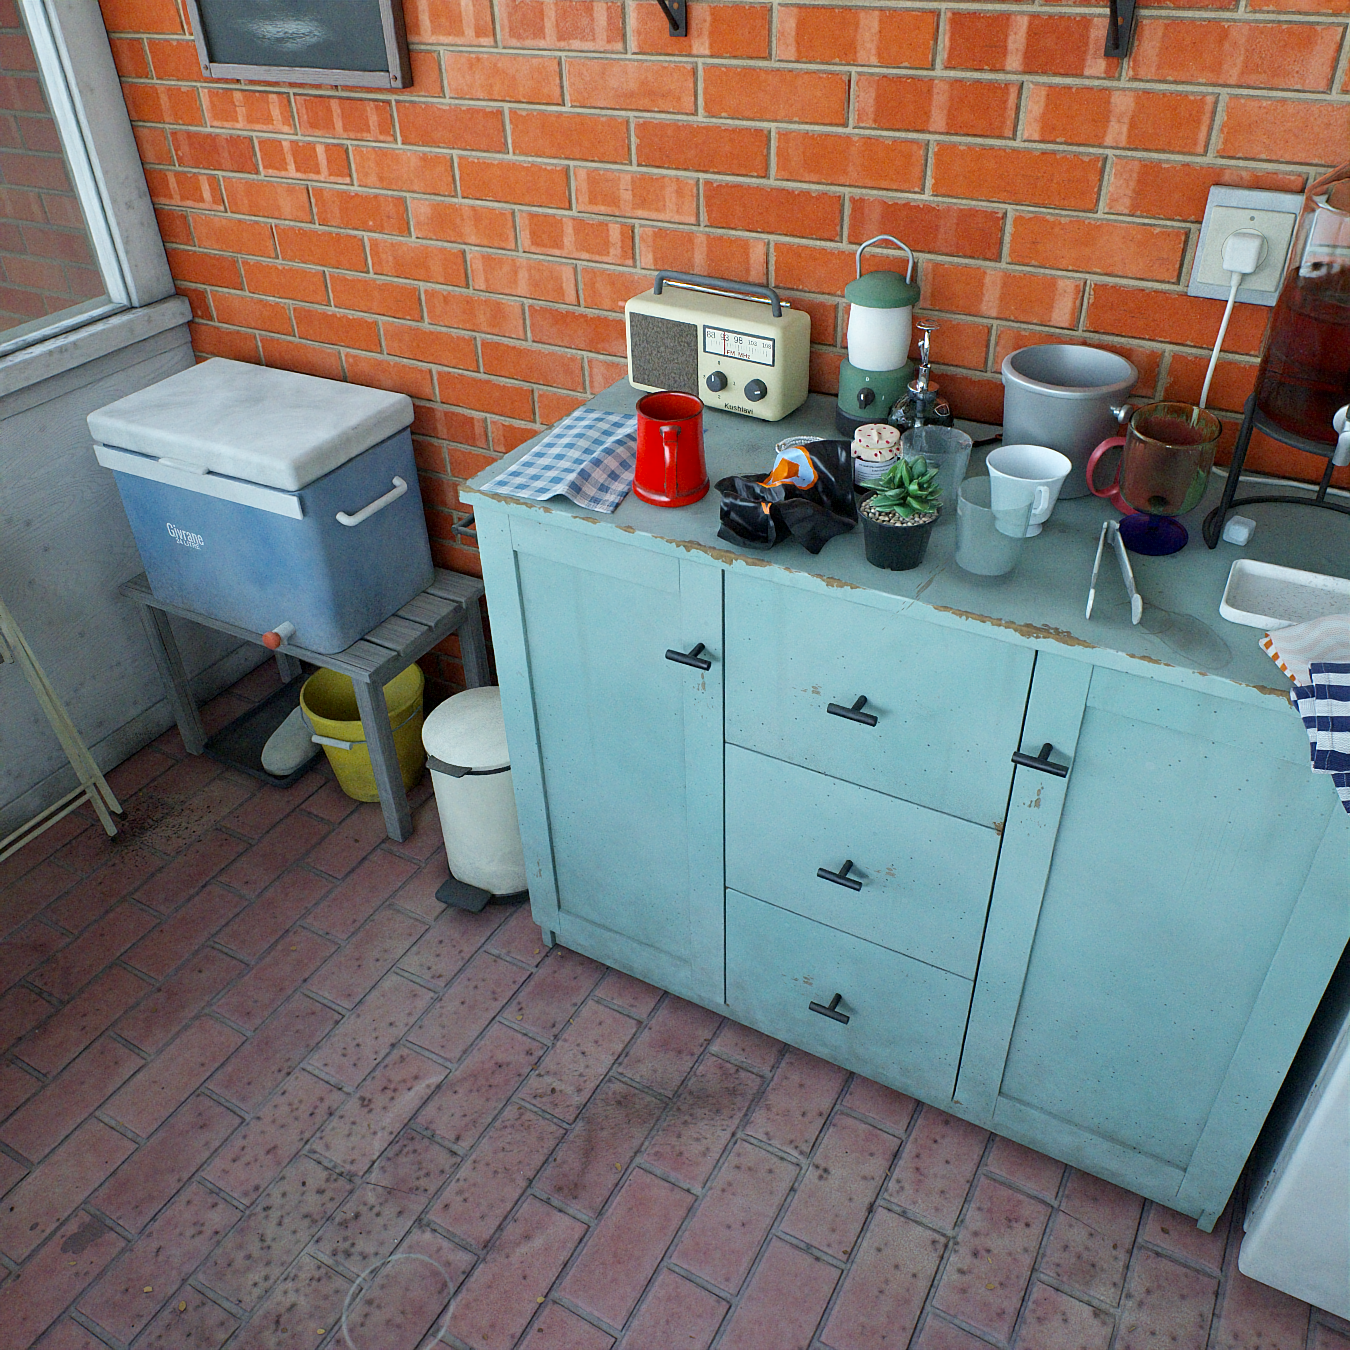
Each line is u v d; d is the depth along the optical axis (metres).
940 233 1.445
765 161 1.507
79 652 2.236
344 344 2.063
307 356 2.126
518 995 1.874
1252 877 1.187
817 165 1.476
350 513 1.895
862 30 1.364
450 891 2.003
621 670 1.494
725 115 1.501
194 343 2.265
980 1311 1.448
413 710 2.183
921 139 1.399
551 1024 1.826
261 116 1.884
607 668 1.505
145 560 2.075
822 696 1.337
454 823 1.947
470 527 2.149
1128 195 1.317
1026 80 1.310
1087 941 1.342
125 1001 1.887
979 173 1.384
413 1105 1.714
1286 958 1.208
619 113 1.576
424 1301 1.480
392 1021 1.840
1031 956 1.399
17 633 1.955
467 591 2.120
